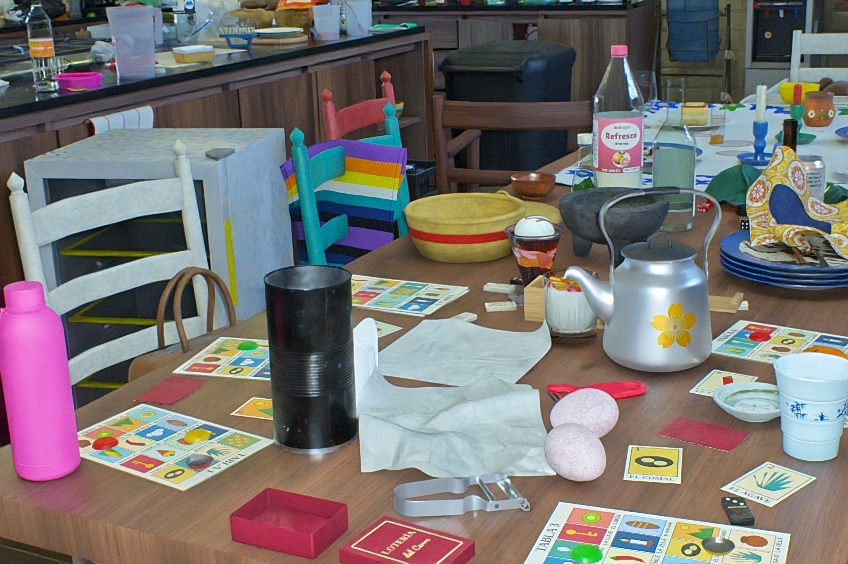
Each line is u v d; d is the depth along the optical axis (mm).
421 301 1908
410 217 2142
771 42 6108
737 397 1462
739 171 2532
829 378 1335
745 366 1589
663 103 3688
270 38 4701
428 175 5056
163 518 1237
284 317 1333
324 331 1336
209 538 1192
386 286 1995
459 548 1124
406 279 2043
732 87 6549
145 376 1639
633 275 1558
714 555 1120
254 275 2885
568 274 1579
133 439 1430
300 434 1369
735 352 1636
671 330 1543
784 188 2069
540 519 1204
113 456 1385
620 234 2023
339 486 1293
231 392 1570
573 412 1357
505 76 5122
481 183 3678
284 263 3096
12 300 1284
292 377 1351
